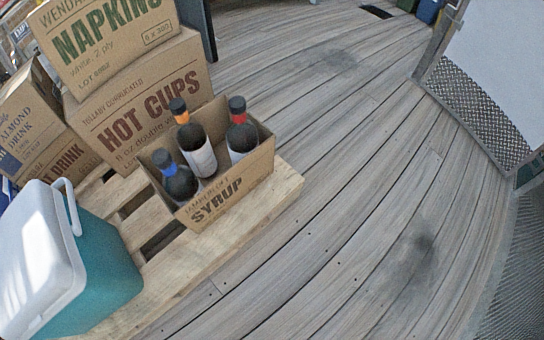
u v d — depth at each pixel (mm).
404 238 722
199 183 480
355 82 1099
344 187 850
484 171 860
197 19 913
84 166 635
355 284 656
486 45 590
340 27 1415
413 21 1696
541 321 367
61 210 331
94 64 375
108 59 399
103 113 458
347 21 1483
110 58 402
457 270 646
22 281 194
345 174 843
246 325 598
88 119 431
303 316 613
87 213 450
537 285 505
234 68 1131
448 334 525
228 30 1349
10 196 392
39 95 353
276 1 1638
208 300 632
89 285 298
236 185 546
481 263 643
